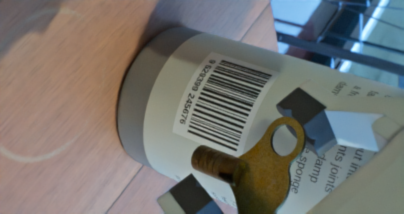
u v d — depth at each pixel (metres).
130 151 0.306
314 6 3.280
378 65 2.689
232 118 0.258
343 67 3.454
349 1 3.772
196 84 0.272
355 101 0.166
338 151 0.231
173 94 0.275
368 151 0.226
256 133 0.251
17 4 0.223
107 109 0.292
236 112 0.257
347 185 0.138
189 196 0.170
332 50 2.785
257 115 0.252
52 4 0.238
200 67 0.276
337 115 0.168
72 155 0.280
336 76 0.259
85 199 0.299
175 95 0.275
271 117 0.249
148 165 0.309
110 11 0.271
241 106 0.257
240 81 0.264
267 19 0.416
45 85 0.250
